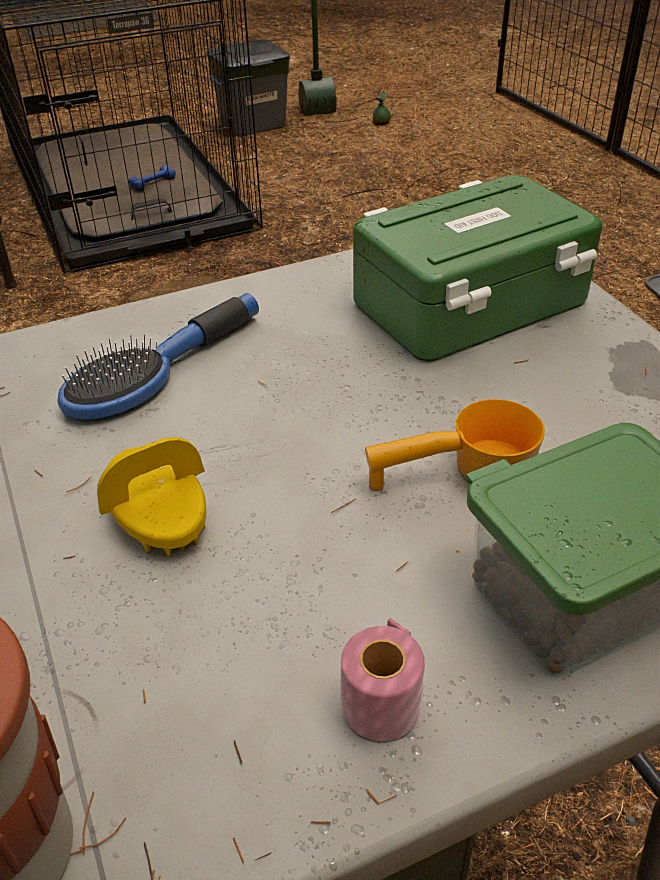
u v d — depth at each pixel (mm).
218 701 540
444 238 797
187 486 647
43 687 549
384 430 732
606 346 819
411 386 777
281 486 683
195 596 602
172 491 643
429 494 674
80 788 498
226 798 493
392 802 489
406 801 490
